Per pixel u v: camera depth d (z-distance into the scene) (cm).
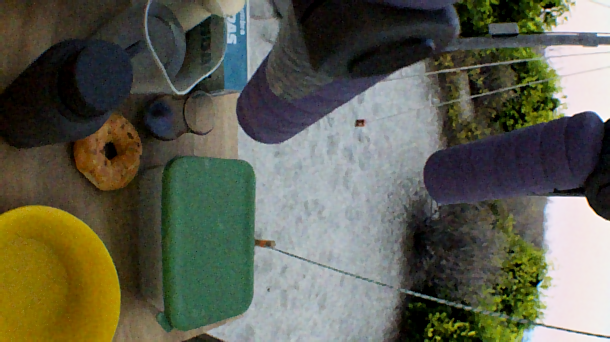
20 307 31.1
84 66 18.9
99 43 19.6
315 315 222.5
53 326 33.9
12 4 29.5
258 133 7.4
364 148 268.5
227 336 163.8
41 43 33.5
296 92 5.2
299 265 208.4
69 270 36.5
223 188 46.2
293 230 203.6
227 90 49.6
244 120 7.4
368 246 277.4
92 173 38.0
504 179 7.1
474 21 442.9
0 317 28.6
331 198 233.8
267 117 6.5
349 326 258.6
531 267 630.0
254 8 175.3
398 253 327.6
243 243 49.0
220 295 45.6
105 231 41.5
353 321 263.2
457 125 484.0
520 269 669.5
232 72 48.7
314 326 222.0
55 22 34.5
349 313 257.6
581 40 126.7
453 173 8.4
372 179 279.7
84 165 37.2
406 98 337.4
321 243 225.9
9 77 30.7
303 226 210.9
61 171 36.8
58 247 35.2
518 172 6.7
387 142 301.4
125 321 42.9
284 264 197.7
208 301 44.0
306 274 214.0
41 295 33.5
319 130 222.1
